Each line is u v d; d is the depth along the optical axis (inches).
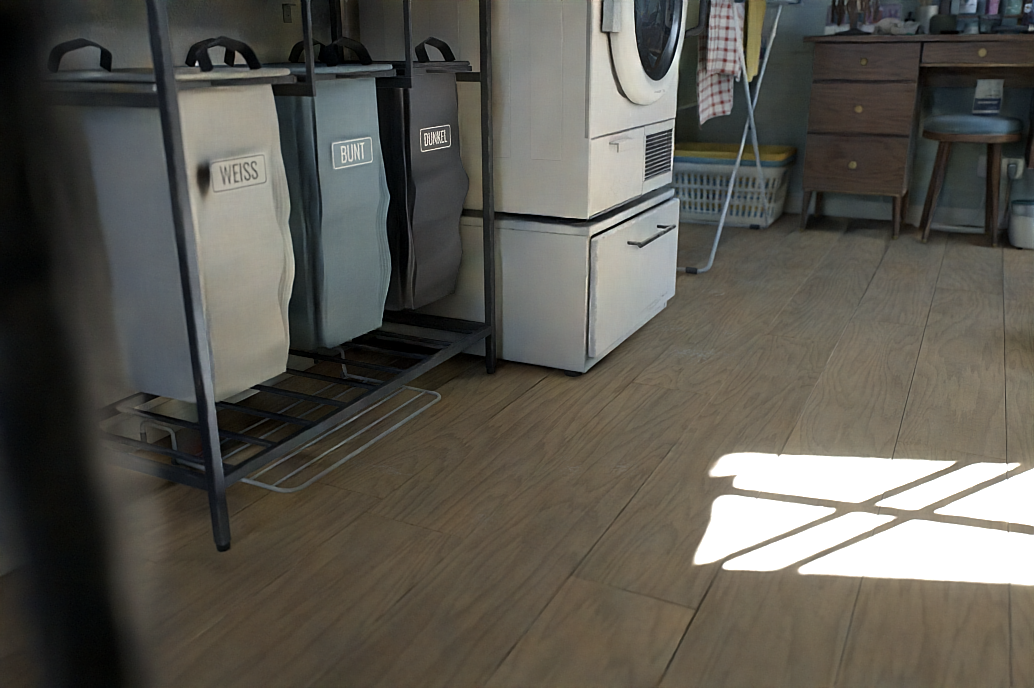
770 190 147.23
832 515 58.62
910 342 91.89
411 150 70.18
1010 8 132.45
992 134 128.20
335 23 80.88
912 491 61.64
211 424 52.39
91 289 6.09
